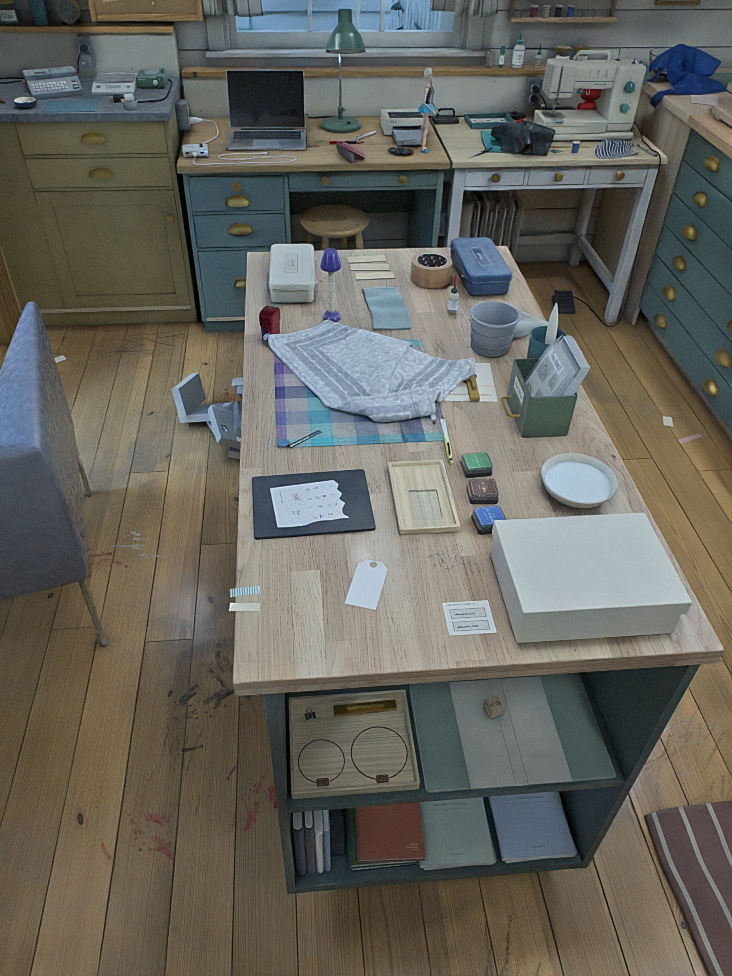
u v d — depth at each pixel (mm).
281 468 1356
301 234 3715
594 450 1408
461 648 1075
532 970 1553
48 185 2948
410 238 3677
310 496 1294
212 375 3118
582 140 3111
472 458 1354
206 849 1720
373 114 3296
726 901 1648
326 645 1075
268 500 1285
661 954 1579
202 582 2300
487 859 1570
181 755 1886
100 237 3111
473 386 1524
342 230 3094
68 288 3241
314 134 3115
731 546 2447
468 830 1613
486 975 1545
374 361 1555
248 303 1794
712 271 2803
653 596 1054
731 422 2728
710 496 2622
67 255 3150
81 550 1859
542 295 3666
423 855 1549
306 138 3077
